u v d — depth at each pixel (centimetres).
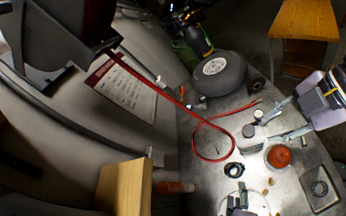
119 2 104.5
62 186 14.4
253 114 42.2
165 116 70.5
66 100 24.6
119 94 45.6
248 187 29.6
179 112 84.7
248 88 47.5
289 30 40.2
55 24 9.0
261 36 175.0
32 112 14.7
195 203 38.4
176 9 968.2
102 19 19.4
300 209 12.7
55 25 9.1
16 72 11.3
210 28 413.3
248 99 50.6
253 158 34.8
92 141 27.3
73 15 9.8
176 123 78.2
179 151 64.0
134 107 50.2
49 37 10.1
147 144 46.4
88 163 23.1
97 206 15.7
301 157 21.4
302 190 15.8
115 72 49.0
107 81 42.4
